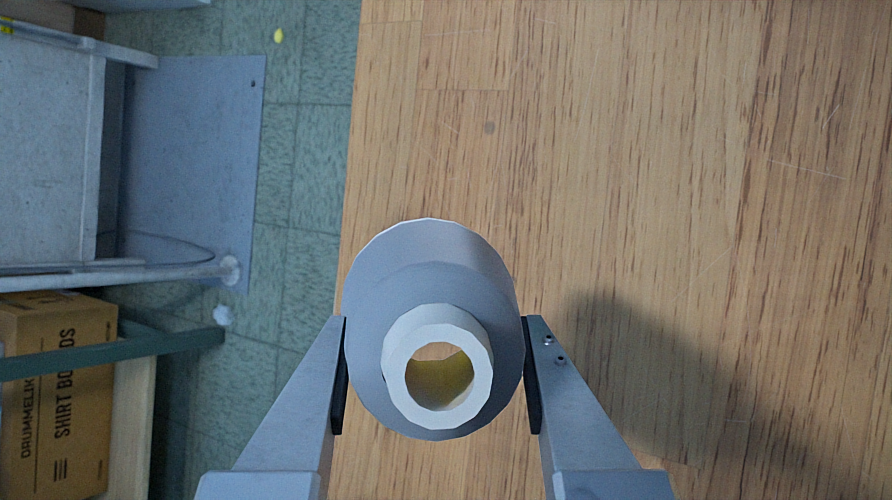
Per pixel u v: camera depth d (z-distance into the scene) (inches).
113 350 60.59
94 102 70.80
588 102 13.07
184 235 74.33
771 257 11.41
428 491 15.27
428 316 5.34
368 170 16.01
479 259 6.87
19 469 62.00
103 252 80.21
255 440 5.42
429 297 5.77
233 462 71.13
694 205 12.06
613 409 12.93
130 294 80.33
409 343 5.11
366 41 15.96
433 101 14.98
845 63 10.78
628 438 12.78
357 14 60.94
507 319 5.98
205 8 72.04
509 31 13.95
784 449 11.36
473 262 6.48
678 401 12.28
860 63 10.67
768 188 11.41
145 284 78.71
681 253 12.19
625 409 12.80
